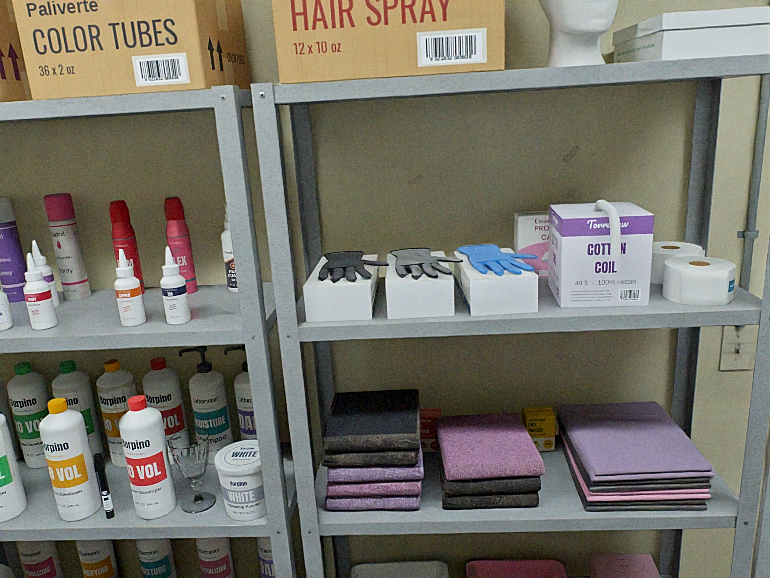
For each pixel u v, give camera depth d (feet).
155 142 4.667
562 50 3.691
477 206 4.689
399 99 4.498
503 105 4.476
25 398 4.892
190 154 4.680
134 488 4.272
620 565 5.191
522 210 4.682
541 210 4.675
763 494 5.228
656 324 3.674
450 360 5.052
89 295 4.741
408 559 5.616
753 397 3.760
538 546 5.512
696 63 3.262
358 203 4.725
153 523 4.282
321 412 5.111
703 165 4.460
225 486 4.196
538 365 5.028
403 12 3.338
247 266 3.676
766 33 3.308
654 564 5.179
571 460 4.568
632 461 4.113
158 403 4.833
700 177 4.484
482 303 3.766
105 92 3.563
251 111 4.570
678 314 3.651
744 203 4.591
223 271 4.928
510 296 3.758
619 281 3.760
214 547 5.237
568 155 4.553
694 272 3.685
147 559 5.288
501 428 4.577
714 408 5.062
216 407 4.860
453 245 4.782
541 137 4.526
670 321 3.665
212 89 3.400
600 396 5.079
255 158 4.666
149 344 3.864
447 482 4.170
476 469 4.113
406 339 5.018
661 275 4.175
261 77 4.500
